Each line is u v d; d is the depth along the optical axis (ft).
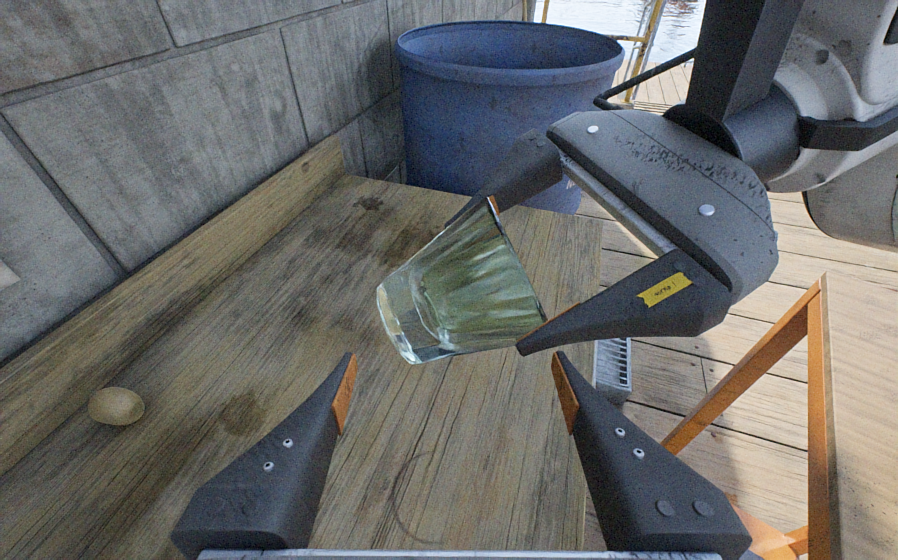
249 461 0.385
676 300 0.489
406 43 3.334
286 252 2.202
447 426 1.441
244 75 2.052
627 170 0.618
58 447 1.373
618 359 5.025
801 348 5.238
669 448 3.296
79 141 1.429
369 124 3.429
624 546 0.335
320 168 2.593
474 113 2.661
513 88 2.494
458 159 2.946
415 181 3.468
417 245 2.259
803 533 3.028
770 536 3.178
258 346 1.708
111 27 1.441
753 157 0.560
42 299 1.435
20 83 1.244
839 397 1.444
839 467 1.256
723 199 0.530
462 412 1.483
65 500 1.246
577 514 1.228
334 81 2.801
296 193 2.415
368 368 1.627
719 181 0.547
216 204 2.074
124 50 1.499
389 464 1.337
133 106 1.575
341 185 2.776
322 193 2.693
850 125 0.513
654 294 0.504
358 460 1.346
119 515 1.216
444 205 2.586
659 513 0.329
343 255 2.185
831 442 1.340
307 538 0.382
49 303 1.459
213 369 1.618
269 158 2.367
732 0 0.463
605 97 0.808
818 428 1.454
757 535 3.182
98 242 1.582
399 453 1.365
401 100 3.223
